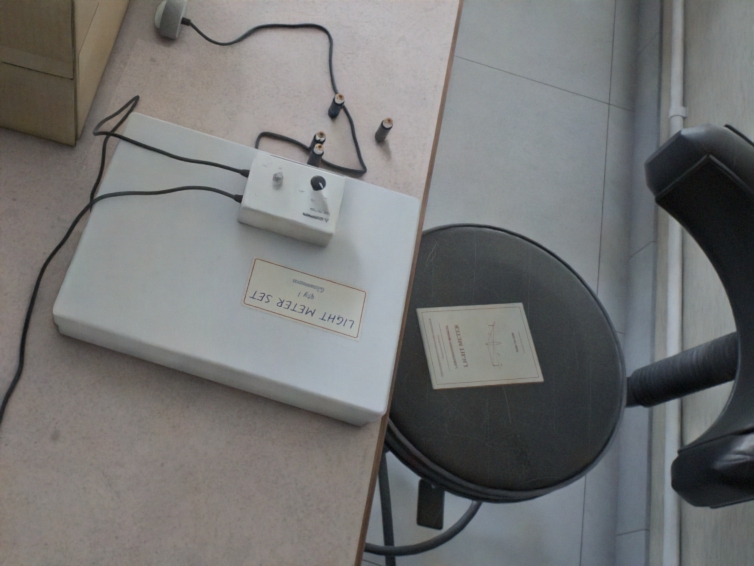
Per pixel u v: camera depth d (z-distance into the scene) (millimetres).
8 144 883
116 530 722
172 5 940
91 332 754
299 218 778
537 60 2188
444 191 1964
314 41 999
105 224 787
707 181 962
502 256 1184
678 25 2034
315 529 743
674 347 1627
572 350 1129
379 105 968
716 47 1866
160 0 998
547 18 2262
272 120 939
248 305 767
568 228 1961
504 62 2171
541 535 1627
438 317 1122
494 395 1085
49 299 810
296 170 802
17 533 711
